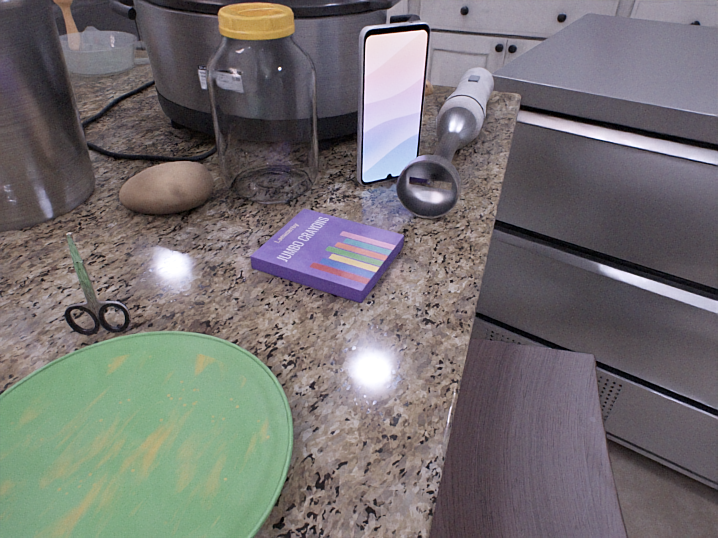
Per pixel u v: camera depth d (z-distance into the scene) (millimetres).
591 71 1075
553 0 1956
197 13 589
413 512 299
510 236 1228
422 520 296
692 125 907
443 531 605
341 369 384
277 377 377
